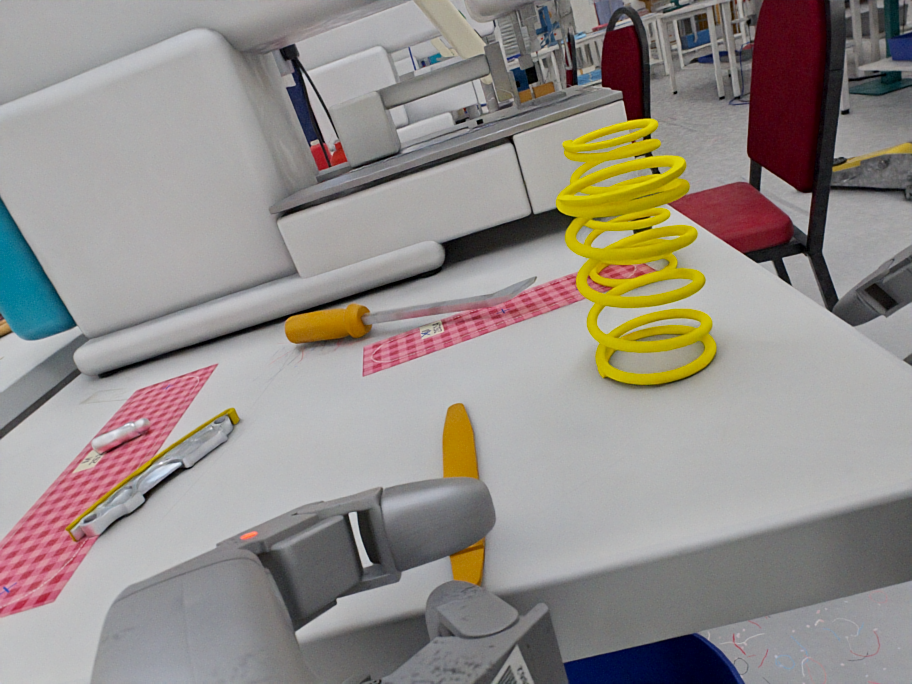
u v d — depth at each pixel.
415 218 0.526
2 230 0.560
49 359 0.665
